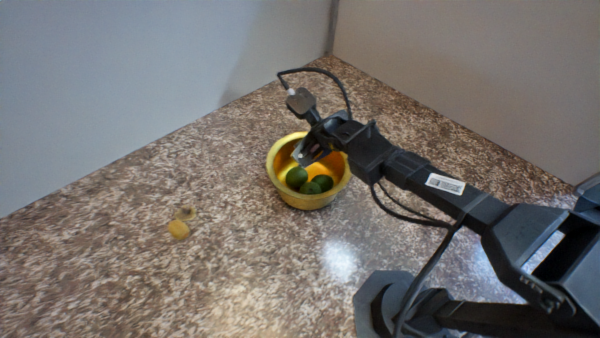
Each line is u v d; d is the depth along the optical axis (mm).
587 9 585
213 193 739
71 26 546
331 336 538
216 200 726
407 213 720
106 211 694
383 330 497
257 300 574
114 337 524
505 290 604
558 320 199
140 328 535
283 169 789
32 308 550
